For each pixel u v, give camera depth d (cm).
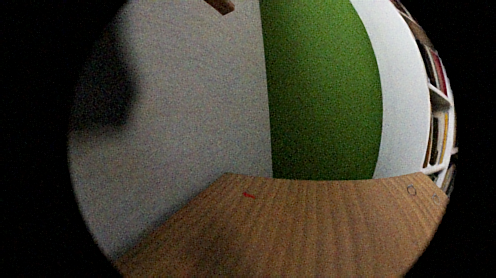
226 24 17.7
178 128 12.3
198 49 13.1
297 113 47.9
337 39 32.1
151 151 8.8
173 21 6.9
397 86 20.2
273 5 34.1
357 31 26.1
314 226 7.5
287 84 45.9
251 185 14.8
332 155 47.0
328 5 25.0
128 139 6.2
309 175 52.9
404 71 13.6
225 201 11.7
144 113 7.8
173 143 11.7
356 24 24.4
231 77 23.0
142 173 7.5
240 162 27.9
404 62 11.7
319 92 42.5
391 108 26.9
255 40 34.5
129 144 6.3
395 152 25.7
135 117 6.8
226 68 20.9
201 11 10.2
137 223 5.2
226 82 21.5
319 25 32.3
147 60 6.4
